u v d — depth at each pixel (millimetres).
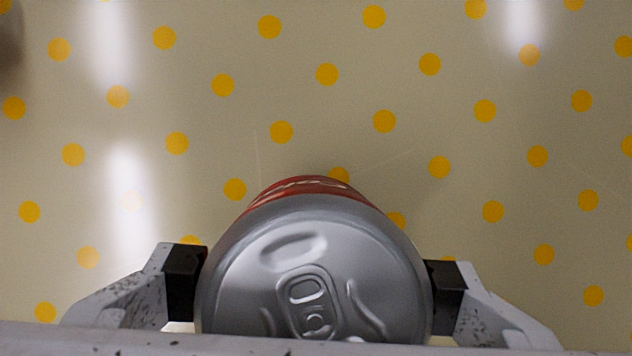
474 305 125
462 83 208
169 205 206
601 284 217
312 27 203
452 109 209
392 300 121
